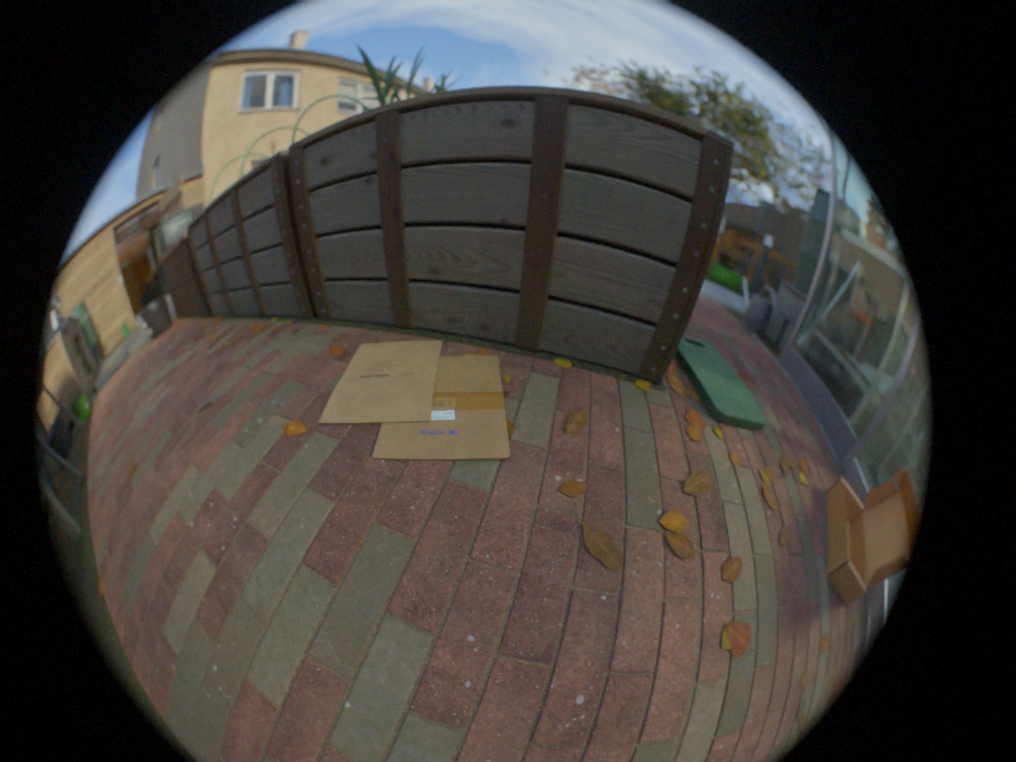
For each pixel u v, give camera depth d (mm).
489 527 333
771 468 384
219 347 685
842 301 422
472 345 645
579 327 558
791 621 153
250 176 420
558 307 543
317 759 91
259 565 257
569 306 535
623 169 308
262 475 360
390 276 598
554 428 459
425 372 548
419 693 186
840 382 590
